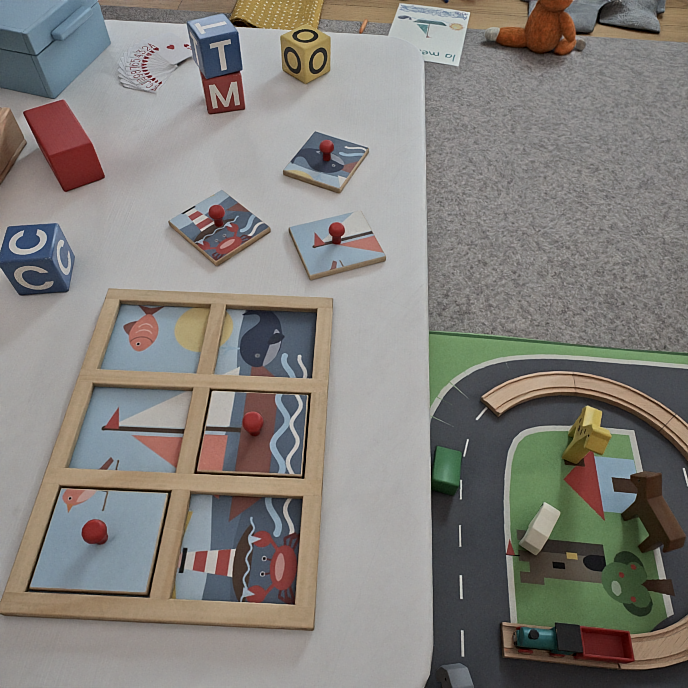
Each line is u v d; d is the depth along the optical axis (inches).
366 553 14.23
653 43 64.39
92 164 21.17
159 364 17.04
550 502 34.29
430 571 14.07
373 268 19.52
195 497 14.80
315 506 14.48
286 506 14.70
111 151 22.78
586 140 54.33
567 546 32.85
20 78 24.29
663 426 36.85
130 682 12.61
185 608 13.10
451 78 59.83
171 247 19.92
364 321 18.25
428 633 13.27
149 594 13.47
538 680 29.08
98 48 26.45
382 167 22.49
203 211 20.60
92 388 16.41
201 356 16.95
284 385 16.43
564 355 40.24
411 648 13.07
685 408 38.02
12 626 13.19
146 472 14.91
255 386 16.40
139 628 13.21
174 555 13.75
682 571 32.18
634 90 59.13
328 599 13.62
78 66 25.52
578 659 29.04
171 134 23.44
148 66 25.90
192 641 13.08
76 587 13.31
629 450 36.26
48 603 13.11
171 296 18.19
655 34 65.50
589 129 55.30
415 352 17.62
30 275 17.90
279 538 14.25
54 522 14.14
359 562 14.11
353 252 19.59
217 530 14.33
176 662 12.84
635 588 31.63
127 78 25.44
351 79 25.88
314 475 14.94
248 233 20.02
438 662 29.46
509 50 63.08
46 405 16.40
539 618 30.70
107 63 26.29
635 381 39.13
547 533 31.10
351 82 25.74
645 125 55.80
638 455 36.08
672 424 36.81
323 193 21.59
